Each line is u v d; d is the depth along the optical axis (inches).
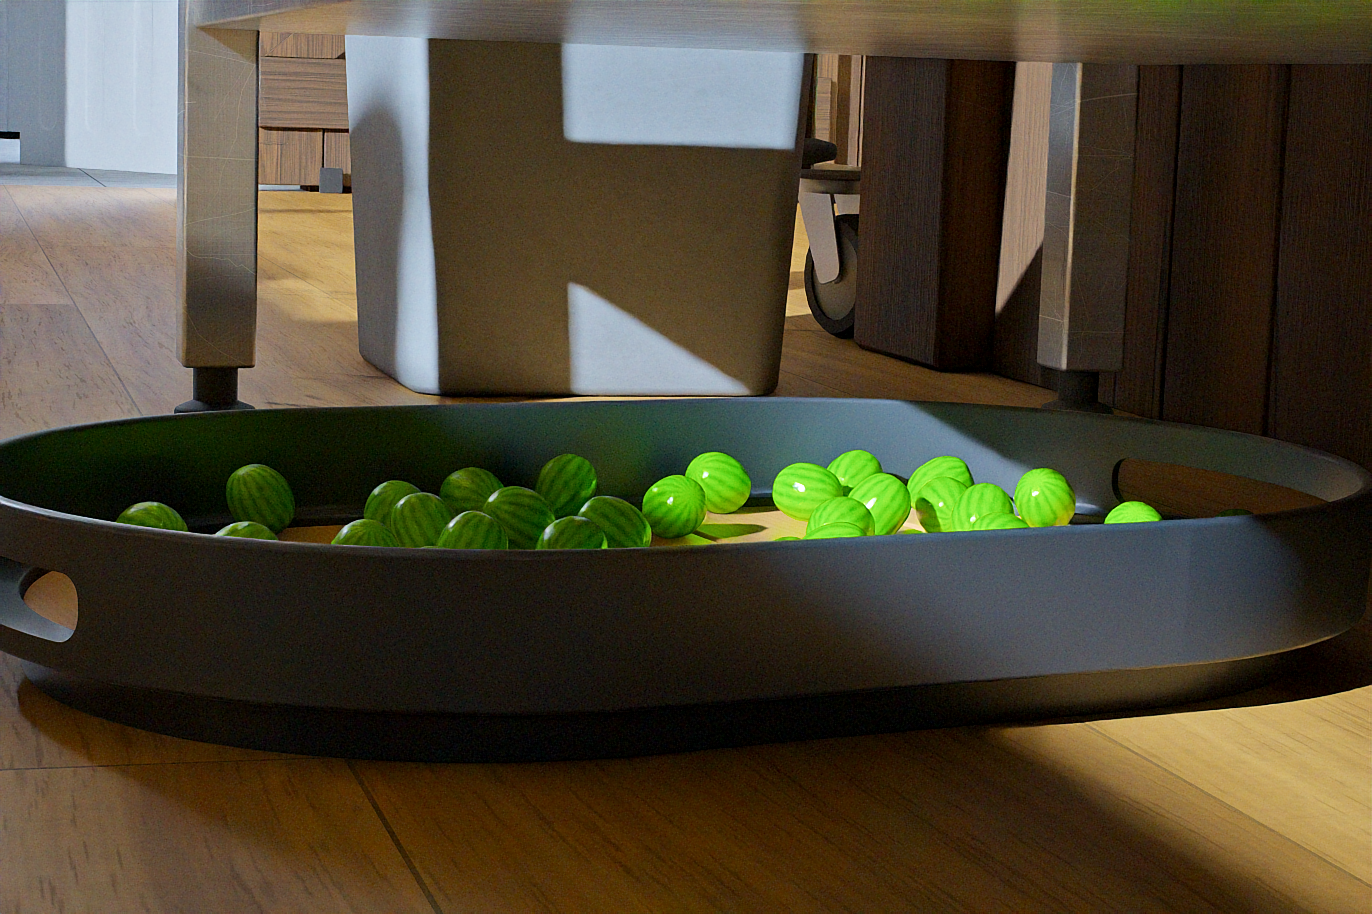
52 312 82.02
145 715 29.68
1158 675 32.45
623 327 63.89
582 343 63.69
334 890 24.15
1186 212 61.54
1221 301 59.89
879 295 77.06
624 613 28.17
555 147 62.56
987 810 27.67
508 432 40.90
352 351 73.16
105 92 208.69
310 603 27.80
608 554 28.00
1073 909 24.34
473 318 62.83
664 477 42.22
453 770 28.55
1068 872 25.52
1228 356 59.58
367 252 68.42
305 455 39.44
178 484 38.22
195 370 55.50
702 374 64.68
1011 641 30.49
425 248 62.35
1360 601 34.67
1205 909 24.48
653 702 28.48
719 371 64.79
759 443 42.88
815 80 80.20
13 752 28.67
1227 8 26.47
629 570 28.10
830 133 188.94
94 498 36.94
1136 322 64.13
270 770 28.29
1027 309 70.69
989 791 28.44
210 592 28.08
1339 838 27.05
